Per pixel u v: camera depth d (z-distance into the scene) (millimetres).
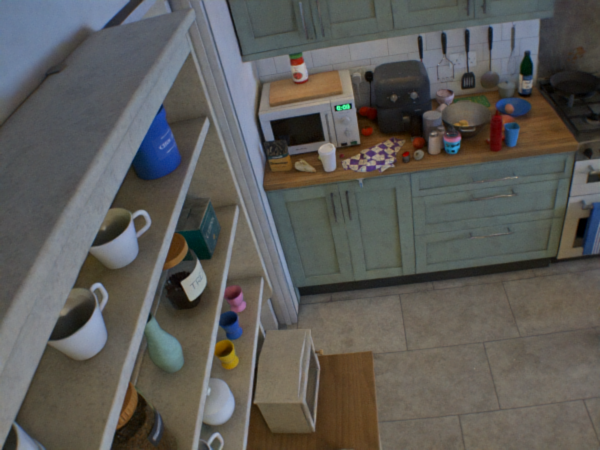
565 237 2557
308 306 2977
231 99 2051
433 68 2601
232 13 2161
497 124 2145
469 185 2376
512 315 2615
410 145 2415
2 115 677
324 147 2355
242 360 1152
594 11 2330
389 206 2494
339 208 2507
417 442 2209
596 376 2233
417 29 2167
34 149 571
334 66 2628
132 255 717
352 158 2405
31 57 755
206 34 1812
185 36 921
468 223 2532
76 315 627
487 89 2659
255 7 2147
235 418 1039
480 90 2666
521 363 2389
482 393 2319
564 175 2304
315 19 2164
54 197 472
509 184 2359
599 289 2600
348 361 1589
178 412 792
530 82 2485
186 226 1015
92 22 962
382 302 2883
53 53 818
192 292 913
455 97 2682
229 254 1075
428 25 2151
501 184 2361
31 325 413
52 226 433
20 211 467
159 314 969
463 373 2425
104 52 809
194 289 914
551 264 2812
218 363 1159
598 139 2165
